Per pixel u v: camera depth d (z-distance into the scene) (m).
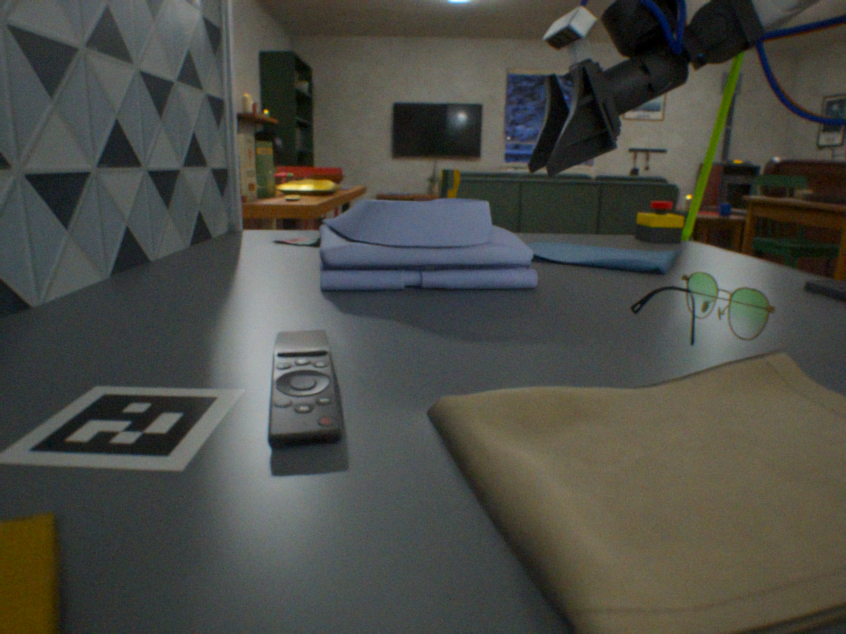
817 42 6.039
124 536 0.199
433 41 6.699
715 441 0.272
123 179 0.695
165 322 0.477
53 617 0.146
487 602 0.173
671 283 0.684
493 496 0.220
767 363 0.353
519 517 0.199
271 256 0.834
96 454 0.256
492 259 0.604
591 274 0.733
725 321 0.511
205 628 0.160
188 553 0.192
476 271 0.617
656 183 3.803
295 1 5.237
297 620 0.164
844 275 2.512
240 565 0.187
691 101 6.882
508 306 0.553
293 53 5.372
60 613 0.162
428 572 0.186
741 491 0.228
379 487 0.237
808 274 0.789
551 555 0.174
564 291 0.626
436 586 0.180
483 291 0.619
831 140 6.166
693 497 0.224
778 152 7.043
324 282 0.595
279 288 0.617
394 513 0.219
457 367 0.382
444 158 7.067
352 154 7.050
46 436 0.271
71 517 0.209
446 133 6.919
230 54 1.064
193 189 0.939
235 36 4.665
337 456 0.262
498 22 5.920
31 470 0.240
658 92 0.636
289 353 0.337
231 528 0.207
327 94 6.857
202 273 0.697
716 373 0.347
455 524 0.212
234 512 0.217
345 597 0.174
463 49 6.724
